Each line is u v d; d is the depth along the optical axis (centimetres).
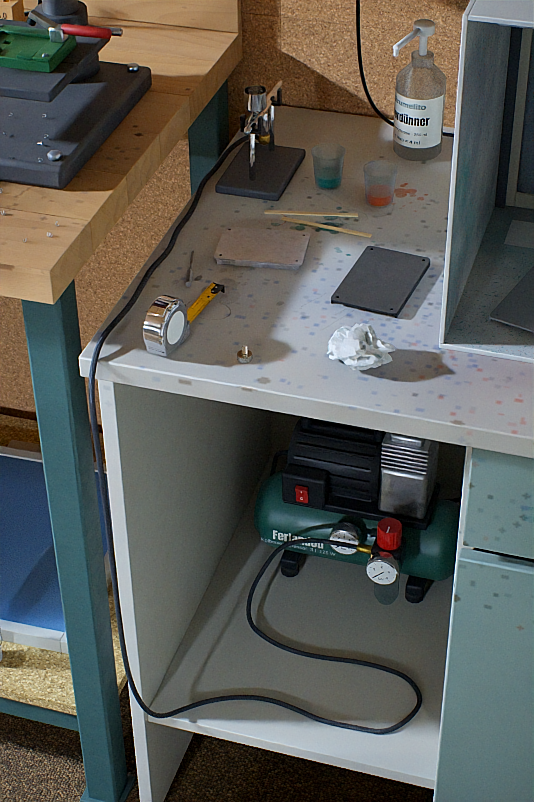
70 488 167.9
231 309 157.0
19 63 155.9
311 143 187.1
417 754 182.1
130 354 150.6
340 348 146.9
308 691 190.4
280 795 203.9
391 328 153.8
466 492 149.3
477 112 145.1
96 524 174.7
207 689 190.9
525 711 162.7
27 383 241.3
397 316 155.4
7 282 147.3
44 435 164.1
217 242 168.0
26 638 200.5
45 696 194.1
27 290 147.1
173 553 187.2
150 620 182.6
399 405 143.3
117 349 151.3
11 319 234.1
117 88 171.2
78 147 159.8
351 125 190.9
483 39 140.5
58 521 171.8
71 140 160.9
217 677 192.5
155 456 173.2
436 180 179.0
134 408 163.0
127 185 161.1
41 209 154.5
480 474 144.9
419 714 187.2
